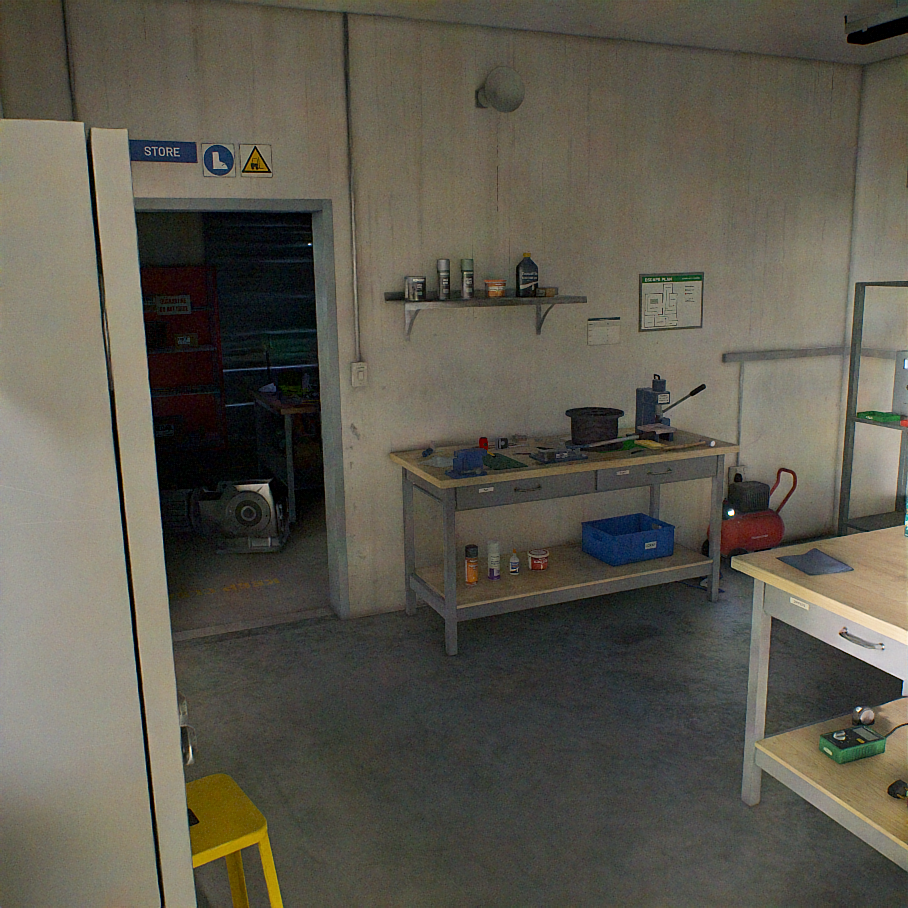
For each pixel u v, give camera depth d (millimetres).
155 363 9235
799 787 2793
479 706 3735
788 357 5529
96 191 432
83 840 486
